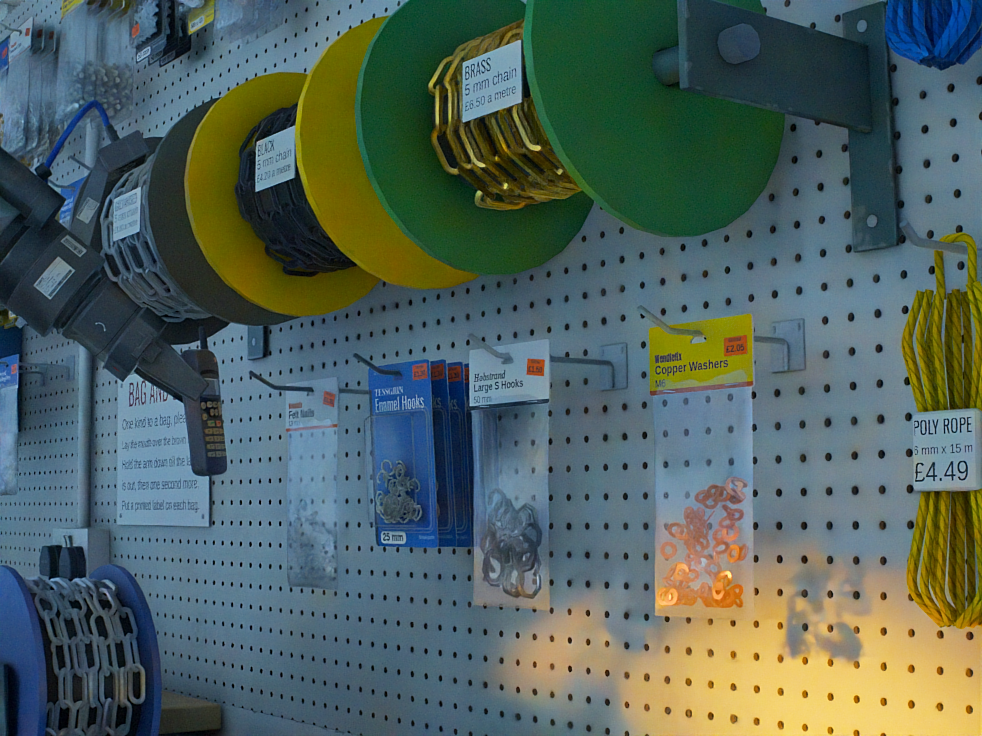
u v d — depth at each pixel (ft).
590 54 3.273
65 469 7.630
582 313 4.390
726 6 3.253
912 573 3.086
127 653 4.752
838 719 3.551
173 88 6.773
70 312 4.239
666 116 3.395
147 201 4.747
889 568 3.457
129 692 4.770
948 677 3.302
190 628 6.370
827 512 3.618
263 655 5.837
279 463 5.790
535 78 3.177
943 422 3.040
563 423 4.436
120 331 4.215
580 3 3.268
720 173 3.484
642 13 3.376
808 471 3.674
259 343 5.908
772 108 3.327
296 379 5.712
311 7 5.773
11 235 4.182
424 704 4.942
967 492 3.081
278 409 5.815
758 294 3.835
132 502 6.871
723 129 3.501
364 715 5.233
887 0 3.524
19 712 4.646
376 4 5.387
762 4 3.858
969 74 3.327
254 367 5.989
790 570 3.704
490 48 3.631
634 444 4.186
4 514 8.402
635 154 3.329
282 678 5.710
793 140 3.758
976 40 3.102
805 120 3.727
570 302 4.435
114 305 4.217
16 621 4.682
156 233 4.756
